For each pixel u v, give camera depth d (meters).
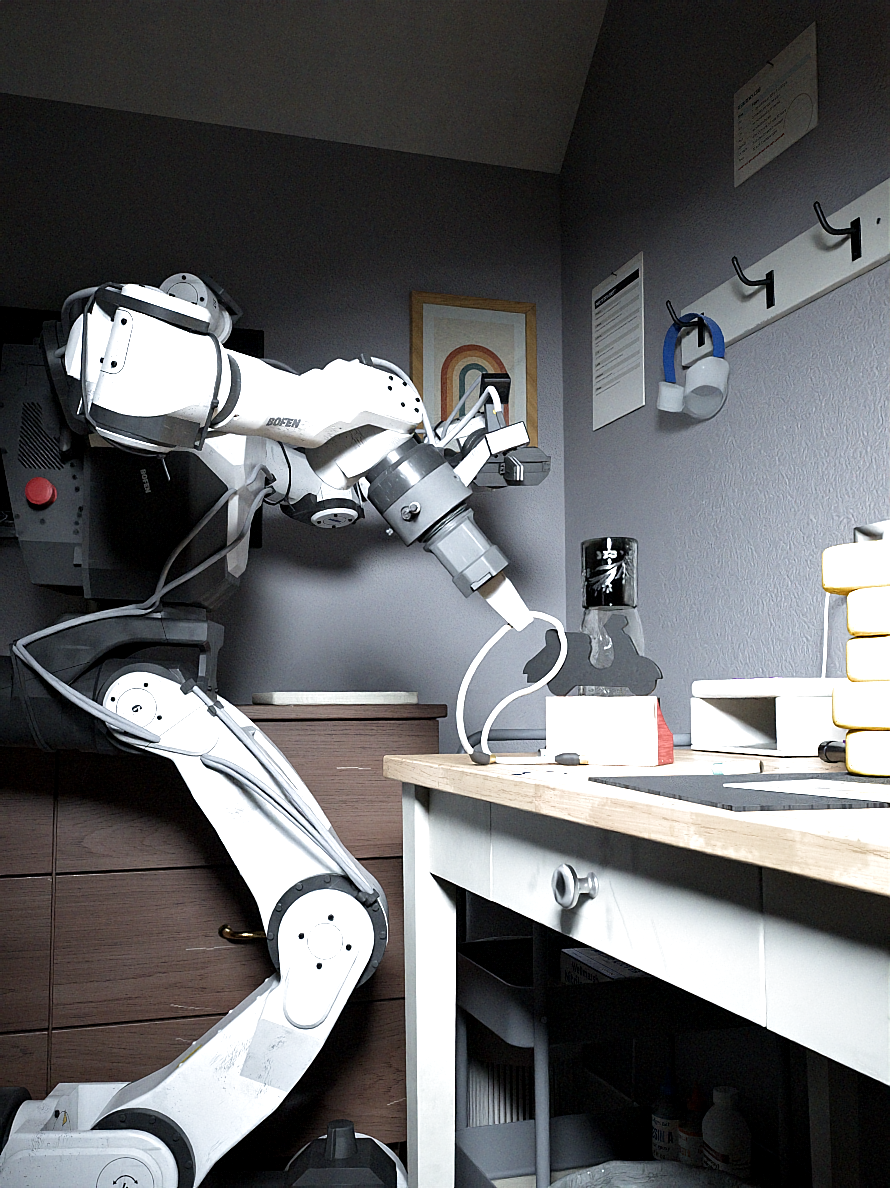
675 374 2.053
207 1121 1.357
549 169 2.555
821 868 0.589
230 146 2.341
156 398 0.976
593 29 2.381
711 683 1.438
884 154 1.534
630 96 2.246
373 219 2.423
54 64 2.201
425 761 1.260
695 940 0.772
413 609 2.376
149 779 1.726
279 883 1.384
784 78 1.748
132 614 1.390
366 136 2.419
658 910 0.821
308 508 1.865
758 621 1.789
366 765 1.829
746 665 1.818
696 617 1.966
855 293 1.584
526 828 1.058
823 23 1.666
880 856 0.547
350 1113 1.774
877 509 1.531
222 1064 1.363
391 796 1.837
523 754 1.409
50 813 1.679
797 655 1.692
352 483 1.210
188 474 1.353
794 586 1.702
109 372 0.978
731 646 1.860
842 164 1.618
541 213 2.545
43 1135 1.315
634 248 2.215
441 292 2.456
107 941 1.688
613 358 2.278
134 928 1.701
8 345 1.384
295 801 1.352
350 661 2.326
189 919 1.726
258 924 1.756
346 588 2.337
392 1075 1.799
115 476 1.352
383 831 1.828
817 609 1.649
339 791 1.812
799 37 1.716
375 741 1.837
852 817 0.649
